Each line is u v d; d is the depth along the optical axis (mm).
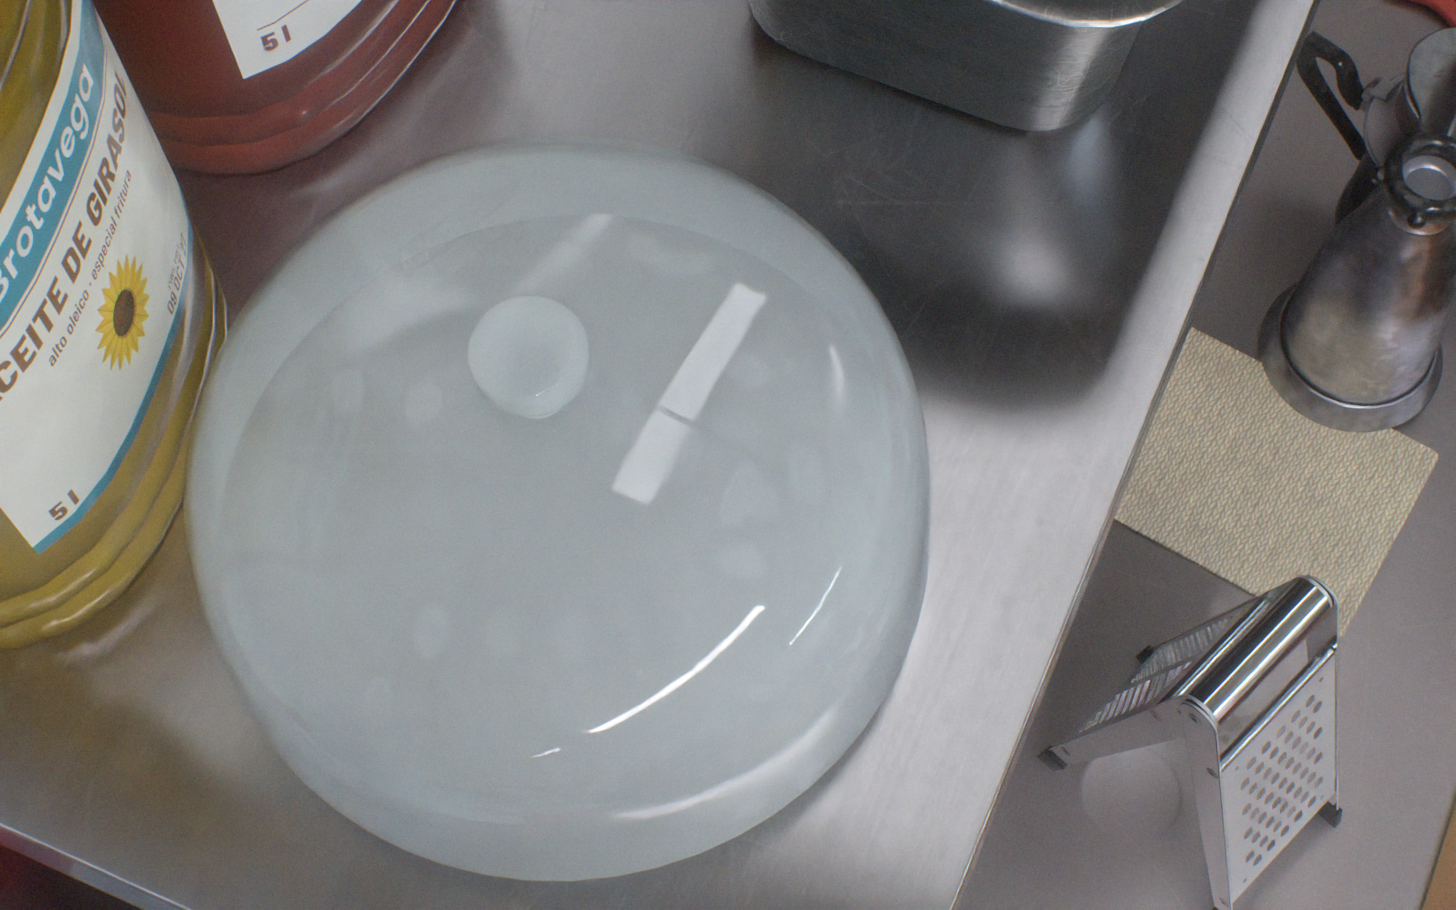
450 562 688
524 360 716
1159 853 1458
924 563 684
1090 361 711
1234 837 1334
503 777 660
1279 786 1474
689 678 671
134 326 623
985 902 1447
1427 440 1573
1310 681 1283
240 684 674
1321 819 1464
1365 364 1516
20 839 666
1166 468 1565
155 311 636
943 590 680
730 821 652
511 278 729
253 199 744
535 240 734
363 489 699
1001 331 716
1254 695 1500
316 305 726
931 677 669
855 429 703
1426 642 1512
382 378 715
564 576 685
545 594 683
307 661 676
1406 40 1711
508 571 687
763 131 749
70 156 563
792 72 759
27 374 572
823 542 688
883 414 705
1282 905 1442
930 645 673
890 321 719
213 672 676
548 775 660
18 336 560
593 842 651
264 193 744
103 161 584
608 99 756
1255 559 1536
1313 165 1668
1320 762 1373
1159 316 717
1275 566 1533
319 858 651
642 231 735
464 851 651
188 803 659
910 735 662
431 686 672
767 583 683
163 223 635
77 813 659
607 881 646
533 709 668
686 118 752
